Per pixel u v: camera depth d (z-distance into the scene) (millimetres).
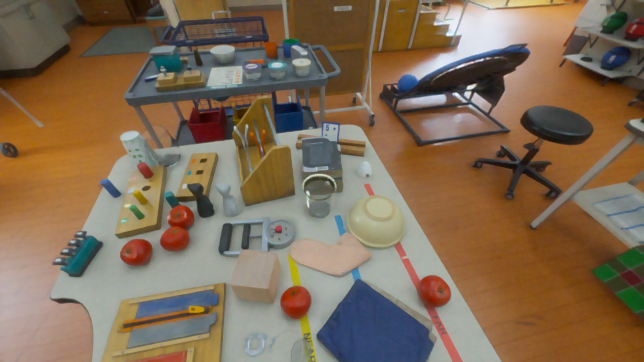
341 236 655
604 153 2056
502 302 1262
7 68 3015
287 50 1199
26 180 1872
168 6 3011
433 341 492
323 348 488
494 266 1392
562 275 1356
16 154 2063
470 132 2266
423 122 2381
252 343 494
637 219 1229
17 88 2905
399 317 506
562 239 1507
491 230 1553
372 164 854
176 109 1405
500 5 5408
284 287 570
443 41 3727
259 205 733
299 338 500
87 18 4477
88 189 1806
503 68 2031
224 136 1361
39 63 3133
